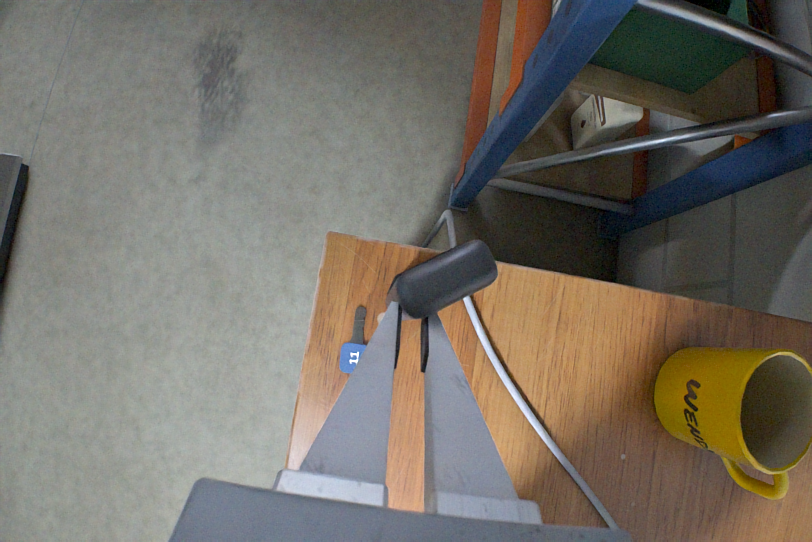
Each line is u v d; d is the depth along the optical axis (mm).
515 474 334
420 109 1133
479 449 136
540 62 508
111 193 1061
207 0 1134
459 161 1124
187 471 999
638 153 1008
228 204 1076
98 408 1001
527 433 338
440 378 161
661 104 609
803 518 344
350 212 1092
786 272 595
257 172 1089
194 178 1078
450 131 1131
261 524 87
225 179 1082
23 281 1022
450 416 146
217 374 1029
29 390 993
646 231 1003
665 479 341
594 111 881
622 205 970
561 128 1001
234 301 1051
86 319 1023
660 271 926
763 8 649
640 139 665
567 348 348
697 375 300
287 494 94
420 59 1149
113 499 979
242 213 1075
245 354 1038
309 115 1113
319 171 1099
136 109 1089
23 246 1031
